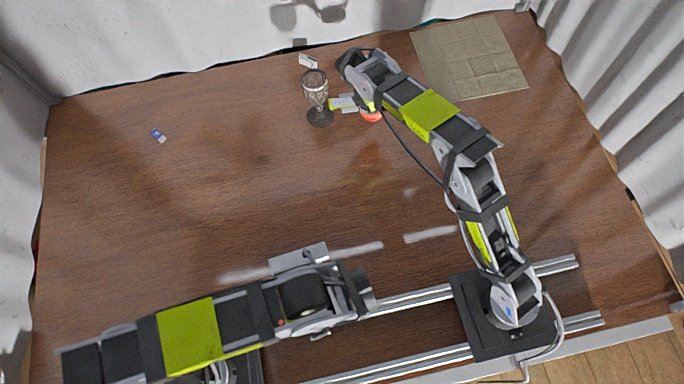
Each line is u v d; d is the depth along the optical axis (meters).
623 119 1.026
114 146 1.170
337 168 1.120
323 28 1.242
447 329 0.948
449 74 1.229
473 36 1.282
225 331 0.497
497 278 0.772
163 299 0.996
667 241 0.988
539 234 1.029
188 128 1.186
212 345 0.486
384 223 1.054
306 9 1.172
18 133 1.098
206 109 1.210
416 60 1.255
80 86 1.229
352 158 1.130
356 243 1.036
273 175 1.118
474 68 1.234
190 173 1.128
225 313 0.506
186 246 1.047
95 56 1.153
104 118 1.209
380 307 0.948
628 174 1.050
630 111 0.998
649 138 0.971
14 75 1.109
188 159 1.146
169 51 1.192
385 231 1.045
